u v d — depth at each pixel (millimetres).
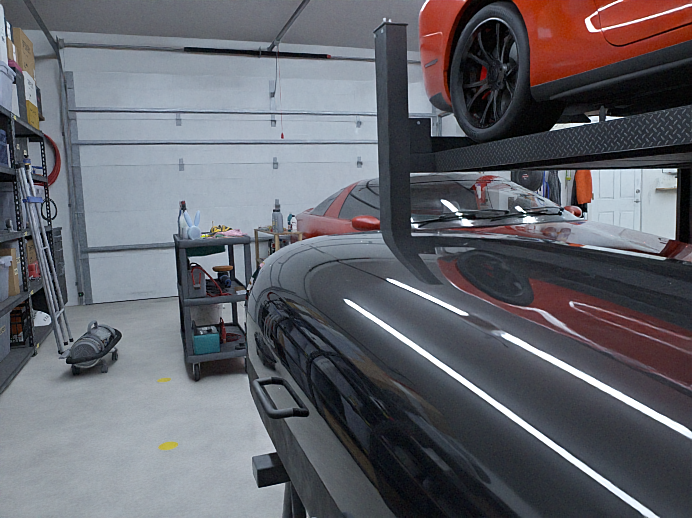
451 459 435
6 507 1973
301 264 1120
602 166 3409
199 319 4202
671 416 375
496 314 606
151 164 6217
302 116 6761
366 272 899
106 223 6112
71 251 6066
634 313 563
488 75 2747
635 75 1913
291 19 5446
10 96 4116
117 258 6190
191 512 1915
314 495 727
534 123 2557
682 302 598
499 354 517
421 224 3709
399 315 681
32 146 5832
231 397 3051
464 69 2901
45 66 5798
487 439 424
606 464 353
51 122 5872
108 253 6152
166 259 6375
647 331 513
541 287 683
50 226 5051
